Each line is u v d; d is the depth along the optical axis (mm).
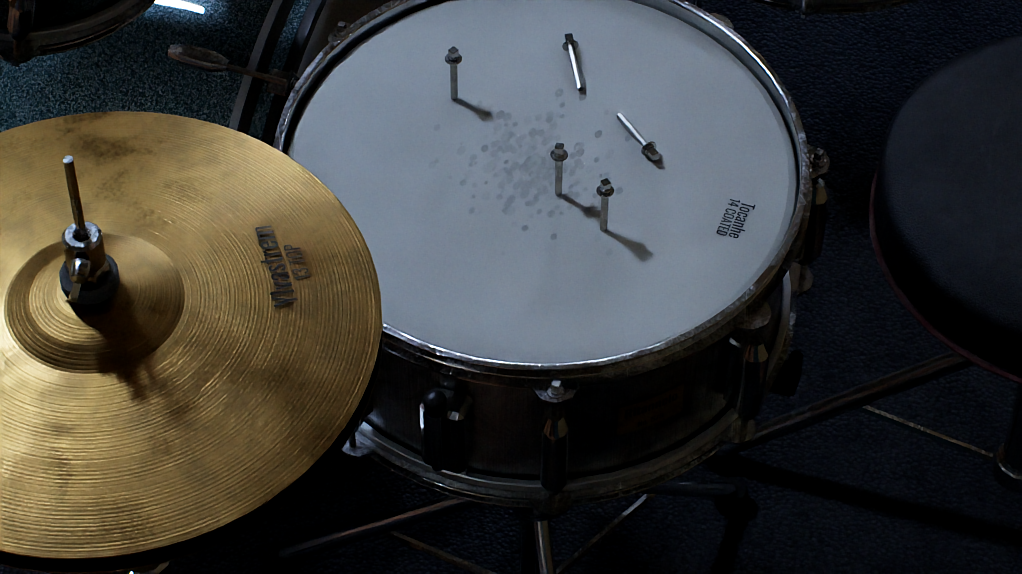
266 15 2279
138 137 1676
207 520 1504
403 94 1975
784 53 2899
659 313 1851
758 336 1874
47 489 1509
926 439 2586
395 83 1982
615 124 1958
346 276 1610
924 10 2942
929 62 2893
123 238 1606
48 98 2299
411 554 2500
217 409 1540
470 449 1891
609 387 1849
